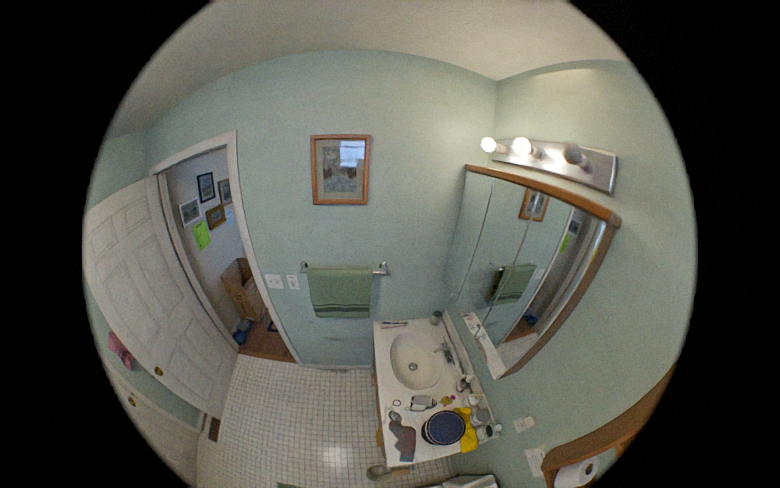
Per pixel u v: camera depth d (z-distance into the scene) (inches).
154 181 17.91
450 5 6.13
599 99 5.63
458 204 35.52
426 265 42.33
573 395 10.13
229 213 66.91
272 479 17.58
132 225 12.30
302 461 28.23
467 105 25.28
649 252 4.54
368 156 28.03
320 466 28.27
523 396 18.53
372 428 44.08
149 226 18.77
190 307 34.78
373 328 47.53
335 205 32.69
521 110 19.35
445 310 50.52
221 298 60.40
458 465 26.61
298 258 37.21
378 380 34.43
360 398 54.09
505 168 26.68
